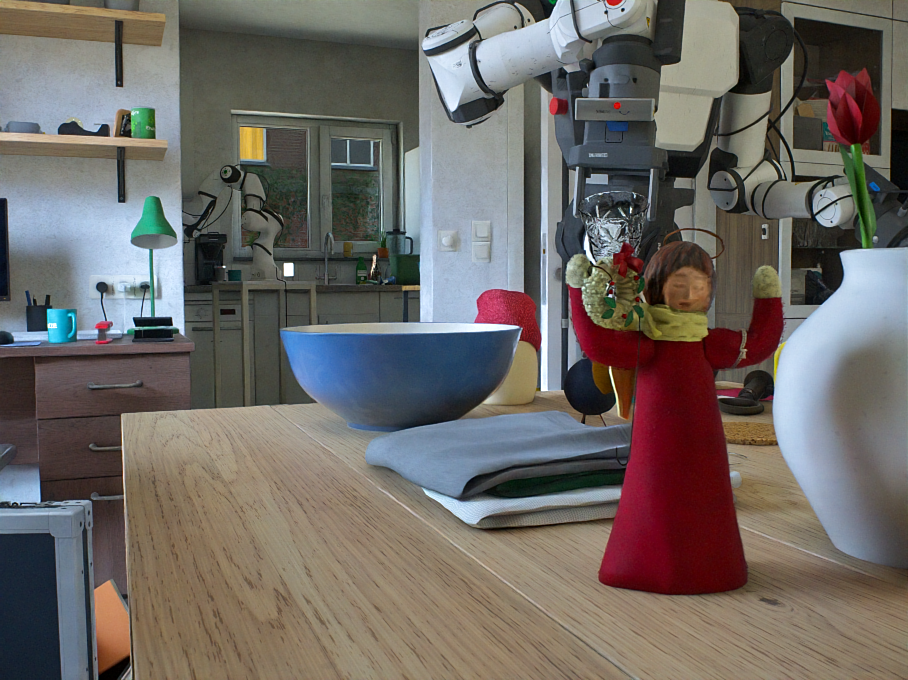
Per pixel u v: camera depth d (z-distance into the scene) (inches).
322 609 15.02
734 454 28.41
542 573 16.88
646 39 41.76
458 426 27.68
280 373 202.01
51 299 114.17
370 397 31.48
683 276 15.80
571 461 22.20
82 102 114.10
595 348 16.13
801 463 17.58
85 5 113.47
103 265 116.31
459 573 16.91
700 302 15.95
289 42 229.41
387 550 18.42
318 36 228.44
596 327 16.05
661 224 59.02
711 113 58.04
